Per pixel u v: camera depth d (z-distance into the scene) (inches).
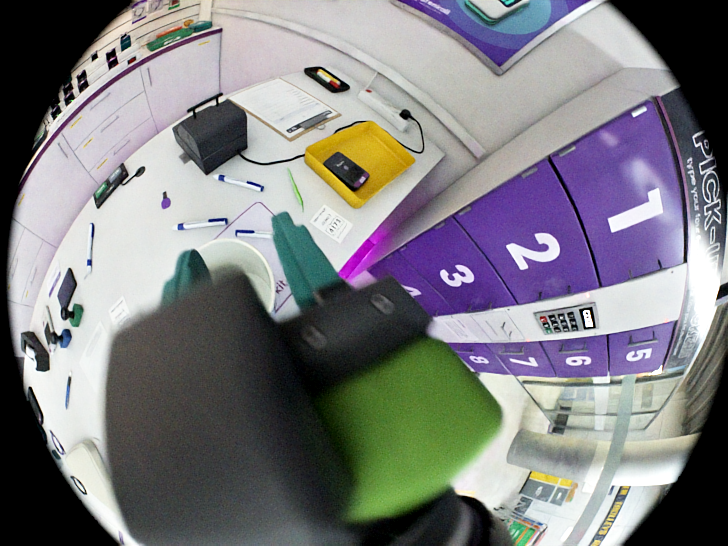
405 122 23.09
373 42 17.34
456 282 25.64
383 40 16.59
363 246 59.77
